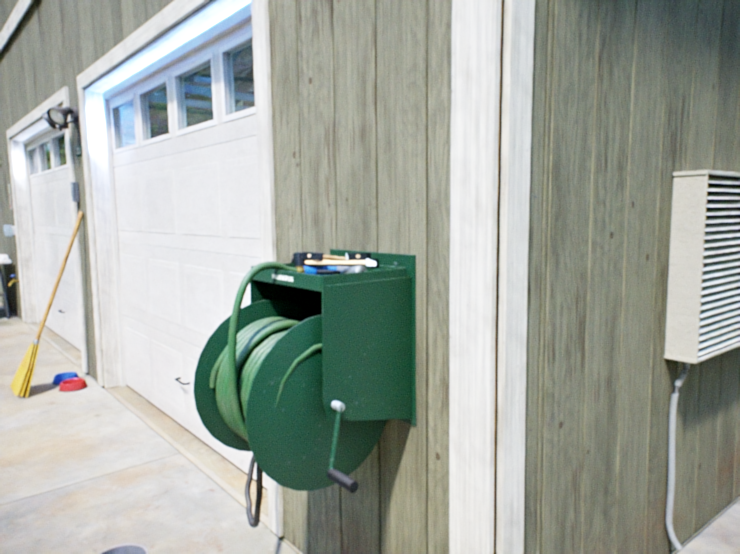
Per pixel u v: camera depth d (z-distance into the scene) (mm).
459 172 1358
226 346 1550
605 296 1684
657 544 2040
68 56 4227
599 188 1614
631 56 1664
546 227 1466
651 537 2005
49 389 4204
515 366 1393
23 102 5749
